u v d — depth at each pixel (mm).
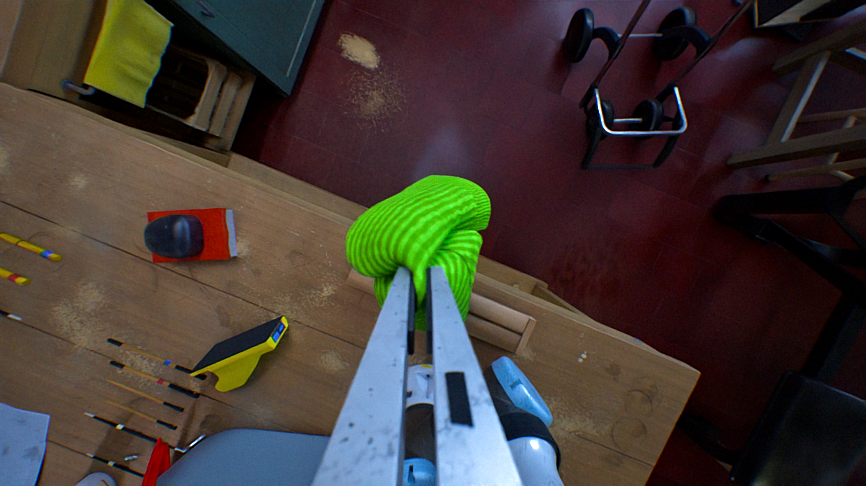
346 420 69
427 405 448
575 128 1338
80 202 516
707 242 1370
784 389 943
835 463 910
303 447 505
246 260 521
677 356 1409
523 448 294
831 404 898
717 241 1369
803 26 1283
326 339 530
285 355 533
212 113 1073
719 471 1449
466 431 67
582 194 1359
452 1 1303
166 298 527
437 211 152
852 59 1155
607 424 537
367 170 1358
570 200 1361
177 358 535
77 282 526
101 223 518
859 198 1229
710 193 1354
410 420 417
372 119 1341
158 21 649
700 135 1336
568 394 534
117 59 608
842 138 961
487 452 64
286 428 544
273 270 522
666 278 1383
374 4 1306
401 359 84
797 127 1330
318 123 1344
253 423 542
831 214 872
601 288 1389
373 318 527
